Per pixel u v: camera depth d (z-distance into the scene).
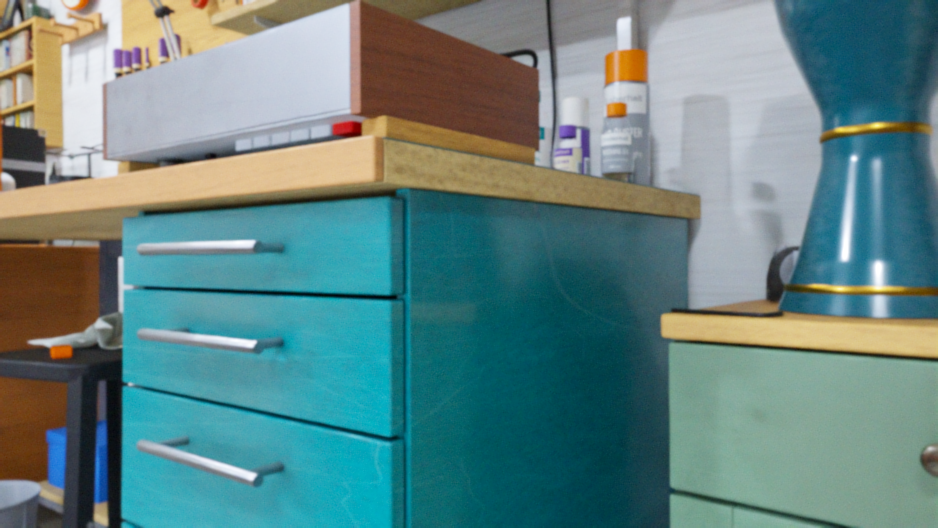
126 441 0.842
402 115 0.596
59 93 2.477
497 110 0.702
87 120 2.378
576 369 0.802
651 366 0.959
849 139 0.692
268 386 0.673
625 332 0.899
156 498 0.799
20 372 1.122
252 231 0.689
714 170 1.083
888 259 0.653
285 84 0.617
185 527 0.762
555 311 0.767
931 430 0.565
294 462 0.649
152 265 0.805
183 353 0.766
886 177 0.670
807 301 0.691
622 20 1.143
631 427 0.910
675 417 0.692
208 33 1.881
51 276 2.101
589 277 0.826
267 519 0.674
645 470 0.942
